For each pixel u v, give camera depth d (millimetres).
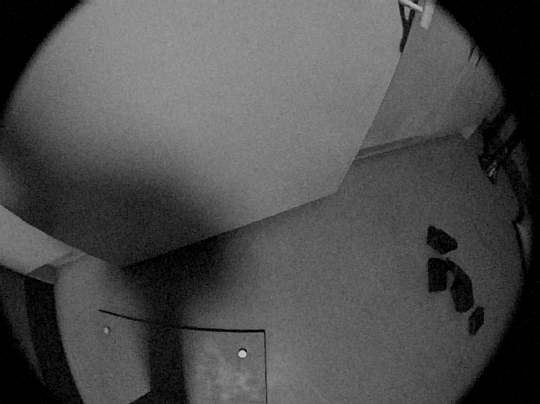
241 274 469
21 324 198
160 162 211
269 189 362
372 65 173
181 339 391
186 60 123
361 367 355
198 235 424
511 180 570
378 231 501
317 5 101
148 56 105
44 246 267
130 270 471
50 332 316
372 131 373
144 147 183
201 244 501
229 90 166
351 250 484
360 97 221
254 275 467
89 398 270
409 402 270
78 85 90
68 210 193
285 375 363
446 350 322
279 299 442
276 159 291
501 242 435
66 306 408
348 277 456
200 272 472
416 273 443
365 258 473
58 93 82
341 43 142
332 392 333
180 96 152
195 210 332
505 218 482
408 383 305
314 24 120
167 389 330
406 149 631
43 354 228
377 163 598
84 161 154
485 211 508
